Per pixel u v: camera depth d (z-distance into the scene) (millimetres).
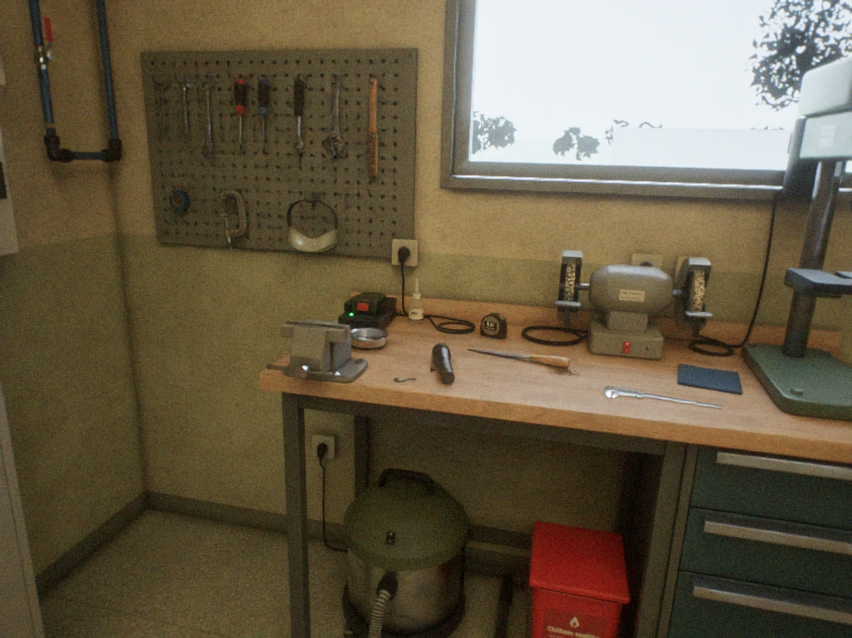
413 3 1651
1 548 1155
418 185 1776
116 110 1950
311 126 1789
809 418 1184
